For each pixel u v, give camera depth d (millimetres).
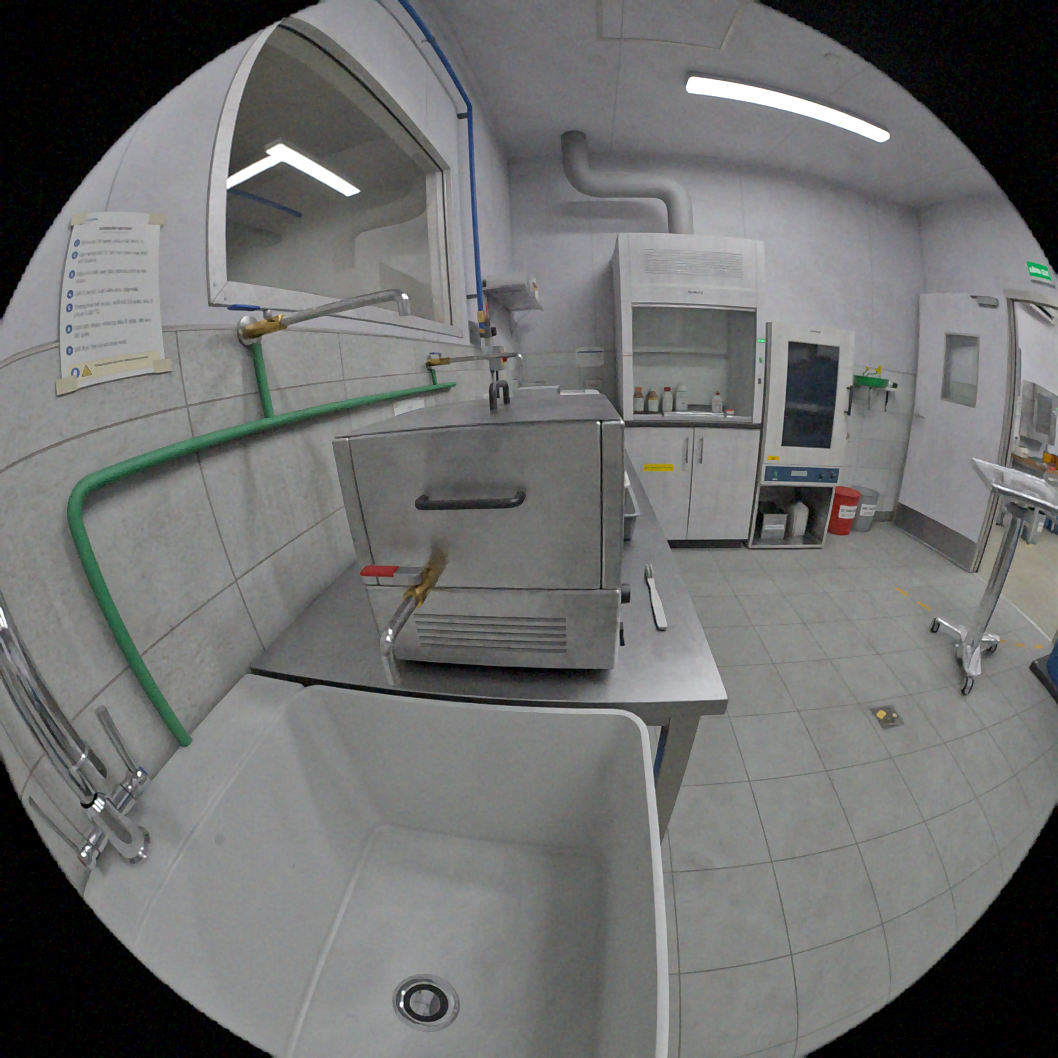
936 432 2292
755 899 765
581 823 505
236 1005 161
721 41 816
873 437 2766
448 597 452
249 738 381
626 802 425
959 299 1718
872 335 2441
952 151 712
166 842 234
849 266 2256
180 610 394
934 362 2163
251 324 472
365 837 534
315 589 686
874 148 1293
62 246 139
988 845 545
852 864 764
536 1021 289
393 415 991
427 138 979
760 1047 338
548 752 455
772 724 1332
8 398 140
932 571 2163
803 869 806
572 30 903
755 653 1719
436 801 523
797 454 2351
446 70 997
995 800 684
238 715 412
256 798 349
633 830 358
